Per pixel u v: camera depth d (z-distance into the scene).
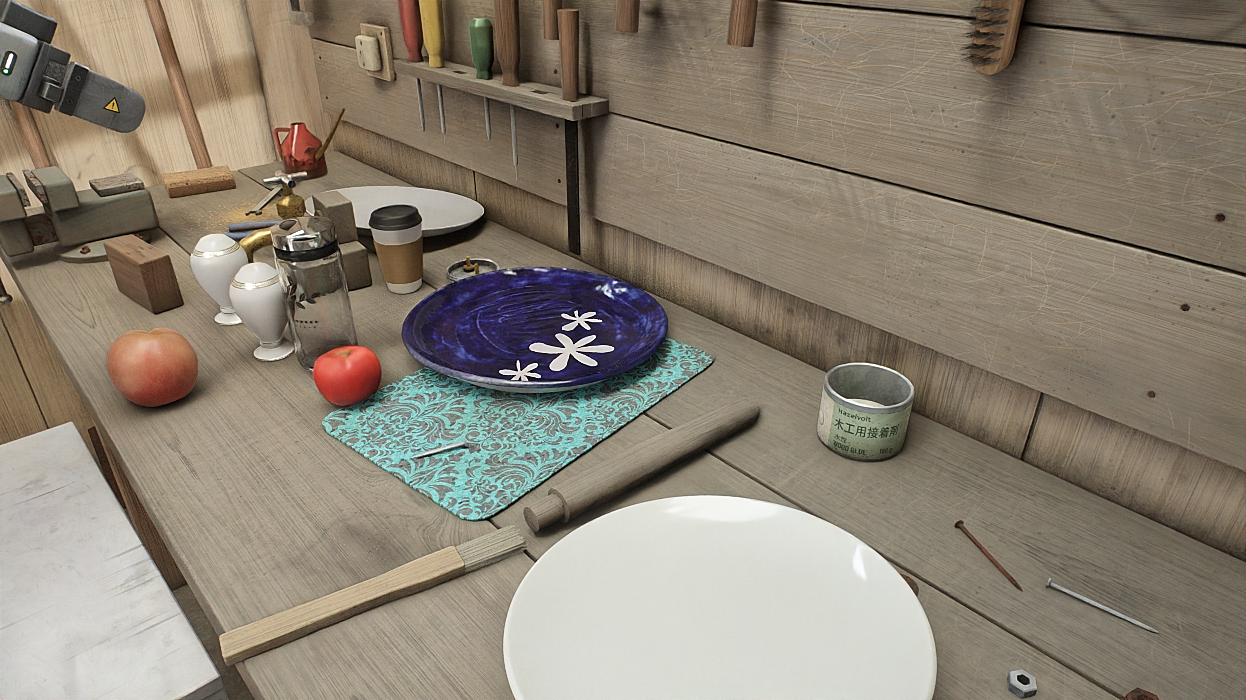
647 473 0.682
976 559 0.619
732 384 0.846
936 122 0.671
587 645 0.531
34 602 0.694
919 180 0.700
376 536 0.639
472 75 1.101
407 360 0.889
